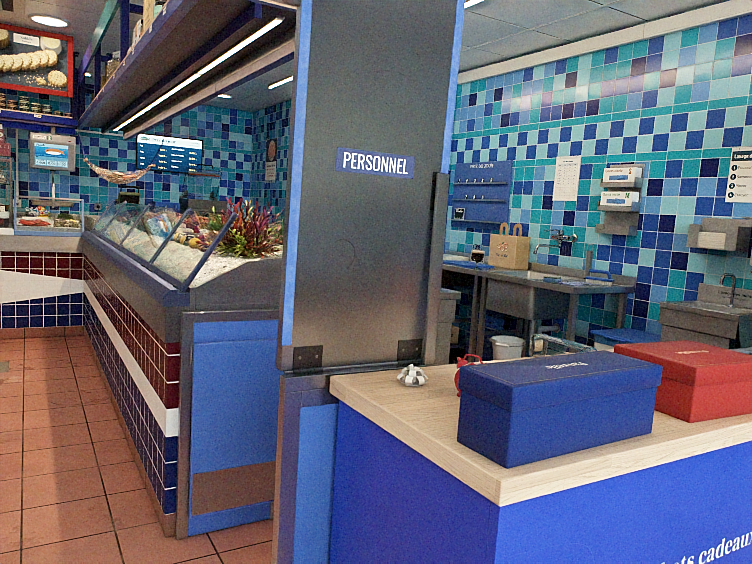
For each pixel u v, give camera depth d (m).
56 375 4.020
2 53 4.613
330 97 1.227
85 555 2.040
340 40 1.217
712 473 1.123
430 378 1.317
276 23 2.042
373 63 1.263
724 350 1.289
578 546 0.945
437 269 1.412
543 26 3.872
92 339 4.514
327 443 1.325
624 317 3.765
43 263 4.962
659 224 3.600
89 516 2.289
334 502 1.295
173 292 2.073
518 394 0.847
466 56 4.719
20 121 5.258
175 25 2.079
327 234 1.277
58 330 5.080
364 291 1.348
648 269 3.665
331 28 1.203
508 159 4.724
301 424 1.285
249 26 1.988
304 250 1.256
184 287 2.092
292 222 1.230
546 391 0.879
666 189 3.559
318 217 1.259
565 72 4.220
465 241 5.193
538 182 4.449
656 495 1.037
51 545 2.085
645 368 1.011
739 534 1.210
